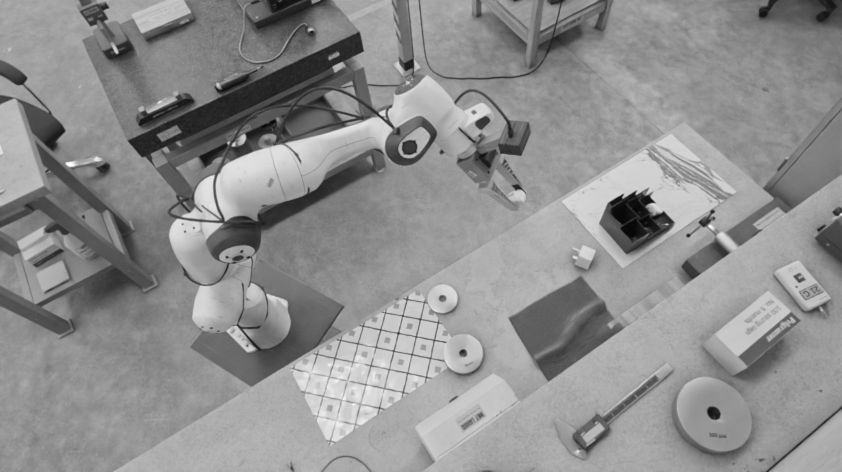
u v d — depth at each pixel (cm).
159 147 194.6
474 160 115.4
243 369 160.7
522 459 88.7
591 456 88.4
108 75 201.4
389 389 139.5
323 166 109.3
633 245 151.4
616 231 153.6
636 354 96.3
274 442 134.6
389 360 143.2
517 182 126.3
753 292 100.9
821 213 108.4
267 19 209.0
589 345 142.6
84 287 259.0
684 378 93.8
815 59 308.5
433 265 255.9
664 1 338.2
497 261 156.2
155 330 246.5
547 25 301.7
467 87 310.5
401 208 272.4
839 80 300.0
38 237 239.9
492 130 294.2
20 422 228.9
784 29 321.3
